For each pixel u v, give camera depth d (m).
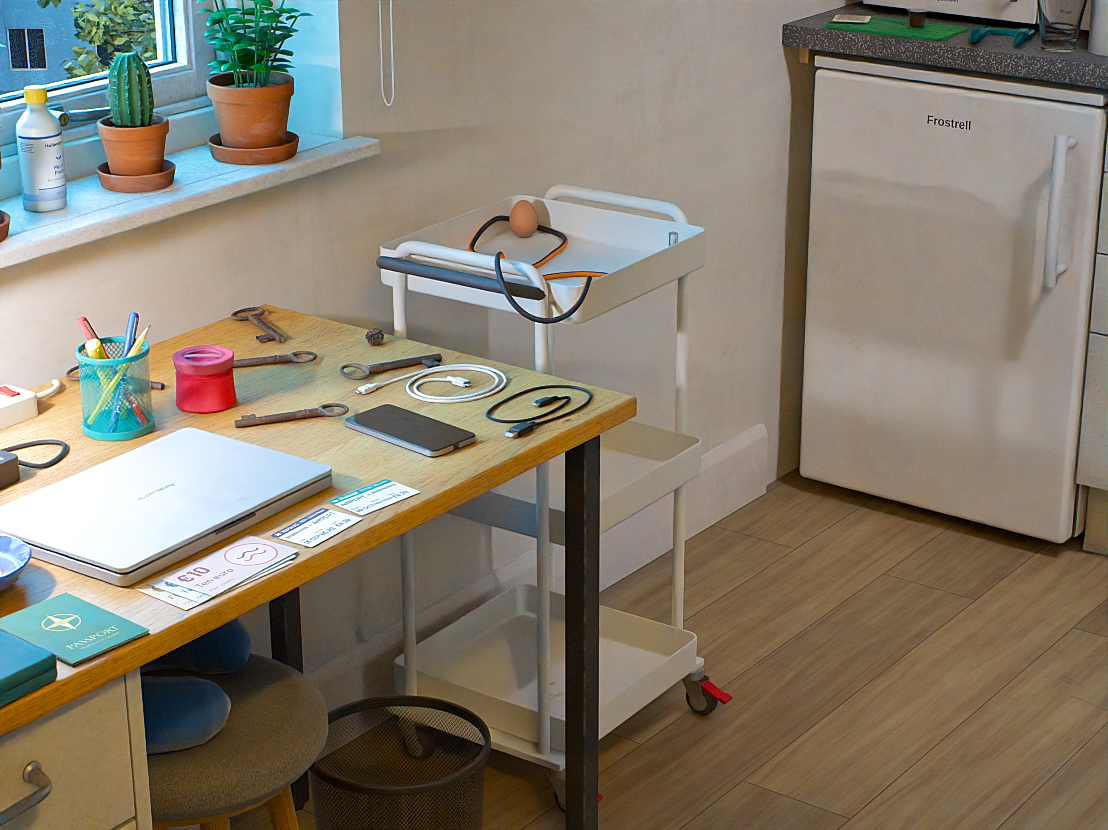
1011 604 3.766
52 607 2.065
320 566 2.194
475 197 3.323
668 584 3.845
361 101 3.066
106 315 2.761
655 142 3.690
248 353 2.756
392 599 3.369
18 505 2.252
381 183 3.138
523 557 3.621
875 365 4.037
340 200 3.074
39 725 1.954
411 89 3.147
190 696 2.359
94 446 2.462
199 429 2.510
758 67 3.908
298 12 3.032
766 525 4.084
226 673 2.551
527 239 3.250
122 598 2.094
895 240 3.935
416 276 3.010
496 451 2.444
